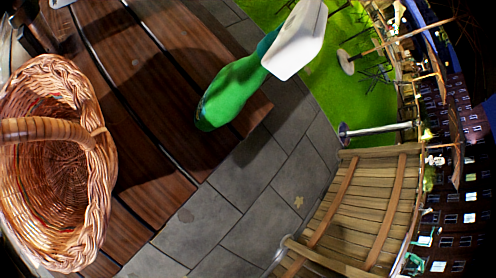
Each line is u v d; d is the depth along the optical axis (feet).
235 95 0.625
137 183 0.832
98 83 0.766
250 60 0.517
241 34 4.329
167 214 0.883
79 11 0.634
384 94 10.068
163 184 0.902
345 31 8.164
